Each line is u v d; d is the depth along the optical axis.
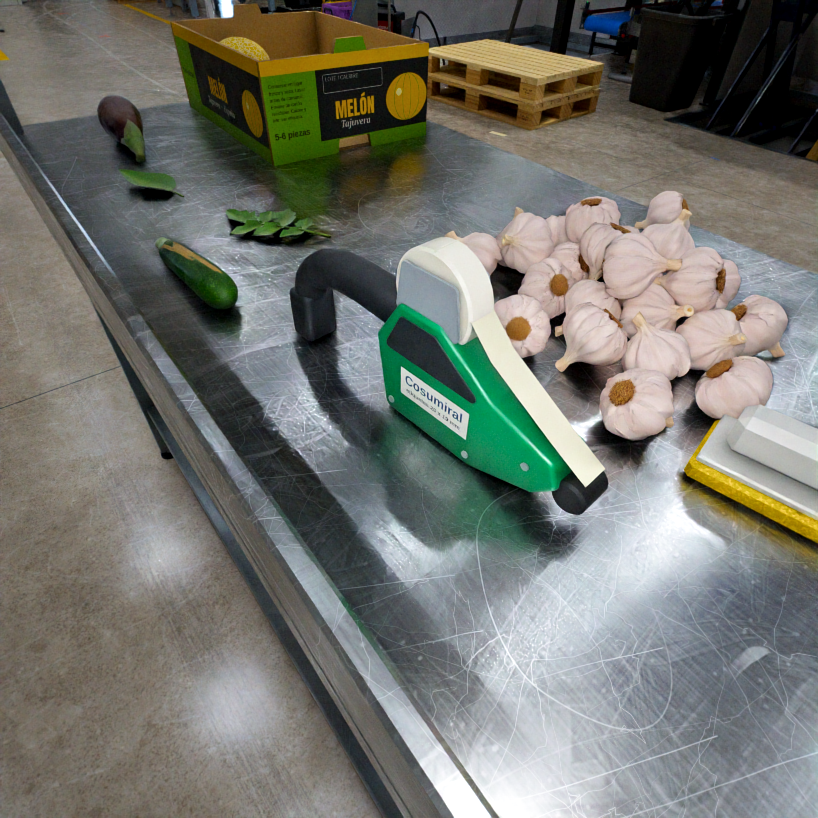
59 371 1.805
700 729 0.277
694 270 0.469
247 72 0.792
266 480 0.390
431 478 0.394
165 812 0.942
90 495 1.435
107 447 1.561
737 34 4.055
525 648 0.305
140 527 1.366
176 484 1.468
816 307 0.575
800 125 4.440
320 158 0.877
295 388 0.464
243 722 1.048
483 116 4.064
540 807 0.252
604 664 0.300
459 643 0.307
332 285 0.429
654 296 0.485
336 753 1.012
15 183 2.960
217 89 0.918
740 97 4.513
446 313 0.340
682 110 4.291
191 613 1.205
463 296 0.326
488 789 0.256
